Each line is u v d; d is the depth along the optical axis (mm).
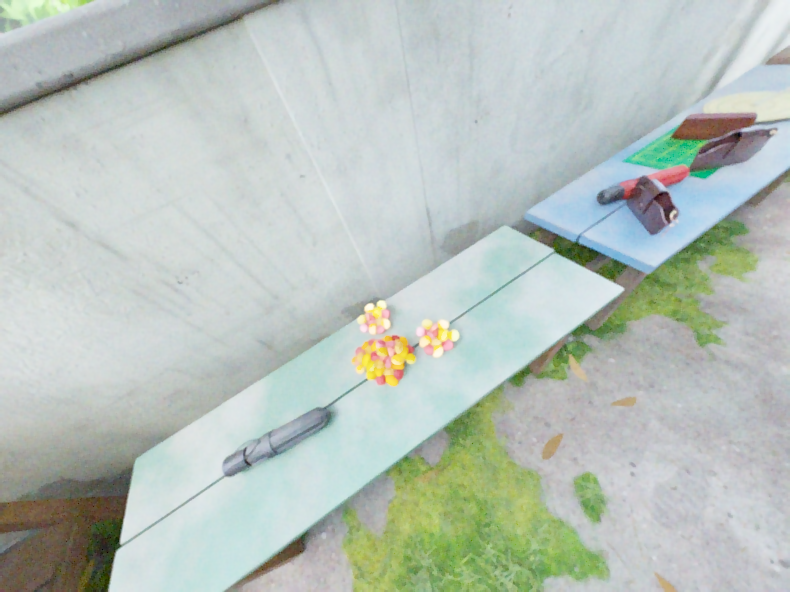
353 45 474
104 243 476
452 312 625
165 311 613
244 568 421
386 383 557
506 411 840
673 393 754
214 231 557
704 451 663
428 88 594
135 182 445
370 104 551
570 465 715
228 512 480
